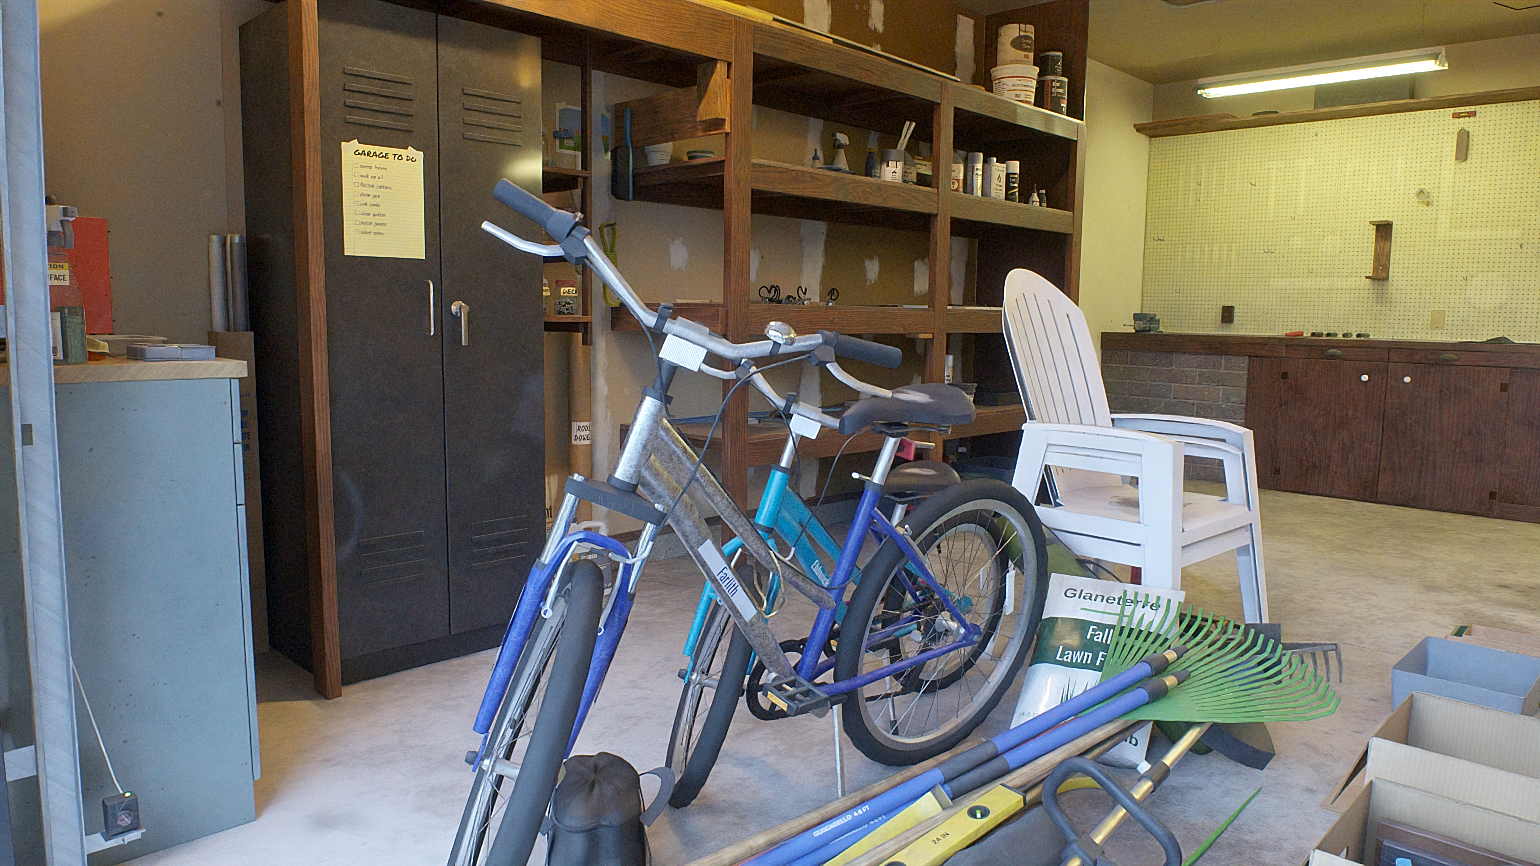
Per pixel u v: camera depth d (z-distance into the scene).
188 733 1.842
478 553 2.873
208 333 2.792
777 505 2.118
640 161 3.819
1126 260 6.797
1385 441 5.499
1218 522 2.749
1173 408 6.347
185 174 2.726
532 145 2.873
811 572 2.249
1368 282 6.002
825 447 3.797
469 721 2.448
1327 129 6.090
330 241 2.493
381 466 2.646
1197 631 2.976
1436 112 5.679
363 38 2.499
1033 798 1.889
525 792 1.202
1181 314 6.819
